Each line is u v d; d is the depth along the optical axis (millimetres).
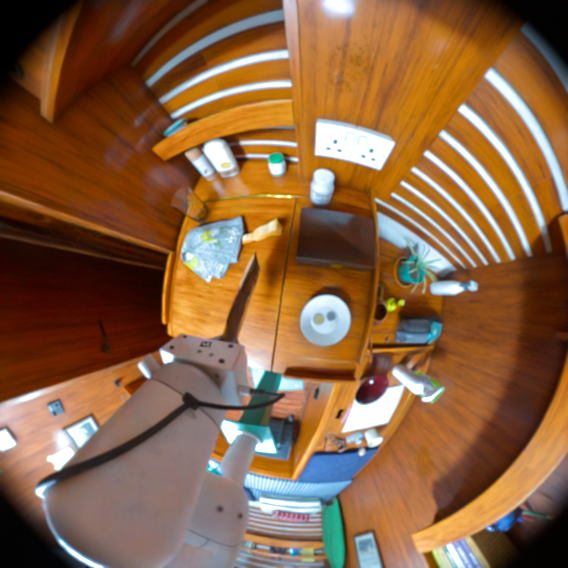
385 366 503
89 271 227
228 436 366
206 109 138
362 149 176
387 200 348
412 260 440
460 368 257
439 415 240
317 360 330
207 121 130
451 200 173
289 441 730
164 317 346
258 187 365
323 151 211
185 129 131
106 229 122
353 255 272
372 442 403
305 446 556
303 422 896
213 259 337
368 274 330
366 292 329
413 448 243
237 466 192
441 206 215
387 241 531
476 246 198
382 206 390
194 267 353
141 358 268
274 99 131
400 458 260
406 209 331
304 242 281
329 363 327
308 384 1056
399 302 508
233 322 226
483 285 220
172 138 140
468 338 265
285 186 359
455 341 340
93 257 286
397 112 72
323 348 330
